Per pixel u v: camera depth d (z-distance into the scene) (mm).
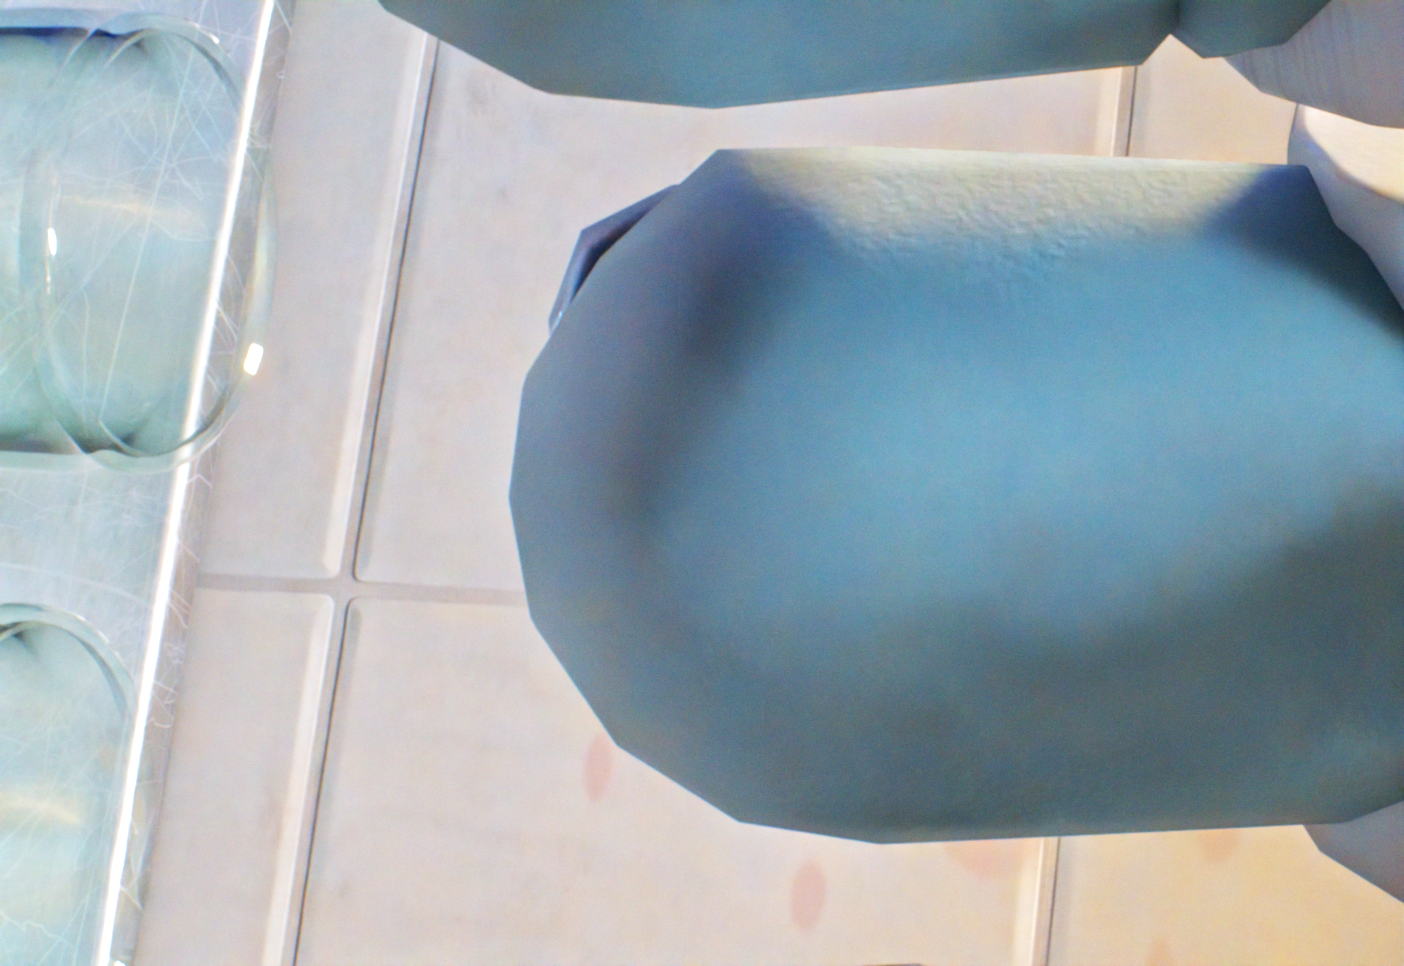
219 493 643
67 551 627
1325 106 90
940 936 599
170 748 630
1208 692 102
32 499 631
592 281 105
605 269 105
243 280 649
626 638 101
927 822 105
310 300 653
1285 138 634
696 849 610
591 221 649
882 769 102
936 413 99
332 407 645
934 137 644
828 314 100
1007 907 599
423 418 642
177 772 628
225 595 637
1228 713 103
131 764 613
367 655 629
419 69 664
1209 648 101
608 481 101
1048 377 100
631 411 100
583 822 614
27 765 615
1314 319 102
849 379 99
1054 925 597
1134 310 101
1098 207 104
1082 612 100
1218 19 88
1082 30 87
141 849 615
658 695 102
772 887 606
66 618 623
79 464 632
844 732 101
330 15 670
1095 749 103
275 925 617
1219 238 103
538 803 616
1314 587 101
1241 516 100
